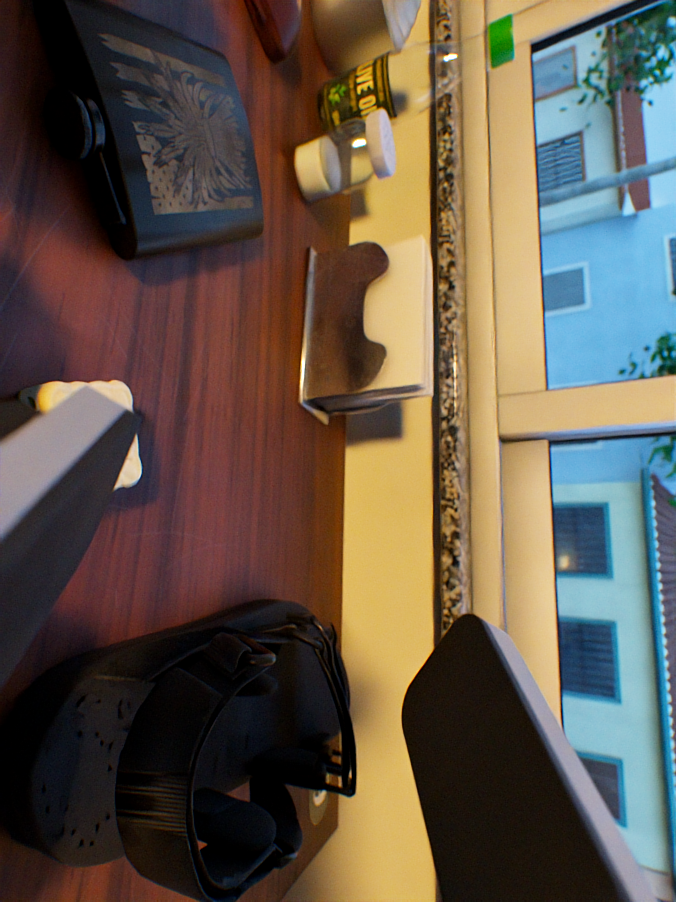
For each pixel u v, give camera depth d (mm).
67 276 205
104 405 51
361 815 477
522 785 53
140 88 220
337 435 472
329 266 416
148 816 151
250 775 272
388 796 467
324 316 407
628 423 462
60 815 165
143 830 151
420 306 375
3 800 163
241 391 322
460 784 61
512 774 55
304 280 418
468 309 547
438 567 479
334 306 405
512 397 515
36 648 186
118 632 222
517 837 51
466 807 58
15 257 185
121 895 217
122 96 209
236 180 290
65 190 206
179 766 150
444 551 444
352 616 513
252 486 329
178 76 246
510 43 382
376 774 476
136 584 233
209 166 265
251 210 308
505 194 554
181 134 244
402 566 496
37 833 158
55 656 193
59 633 195
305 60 438
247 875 173
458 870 56
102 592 215
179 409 266
